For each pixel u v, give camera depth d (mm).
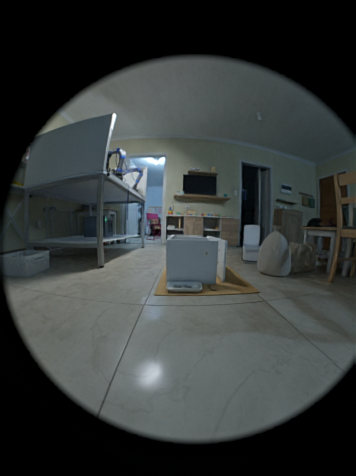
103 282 819
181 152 2874
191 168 2808
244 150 2987
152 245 2851
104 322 447
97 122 903
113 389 211
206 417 175
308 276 1035
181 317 538
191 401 211
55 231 1908
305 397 180
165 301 662
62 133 877
